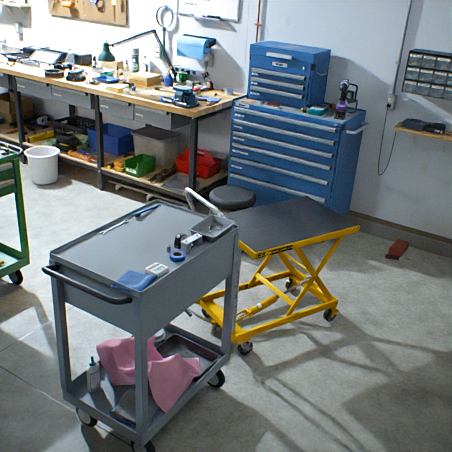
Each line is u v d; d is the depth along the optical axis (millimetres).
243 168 4276
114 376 2472
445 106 3780
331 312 3257
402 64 3837
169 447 2387
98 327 3111
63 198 4668
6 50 5543
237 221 2983
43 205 4519
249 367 2885
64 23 5404
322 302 3479
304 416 2597
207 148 4993
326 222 3038
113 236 2254
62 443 2371
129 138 5092
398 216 4237
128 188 4949
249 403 2652
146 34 4921
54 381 2705
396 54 3834
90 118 5663
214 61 4640
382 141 4102
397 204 4208
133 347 2471
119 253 2132
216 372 2609
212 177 4708
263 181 4214
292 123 3889
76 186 4918
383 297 3575
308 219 3060
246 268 3802
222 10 4425
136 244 2205
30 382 2689
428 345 3147
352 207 4420
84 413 2418
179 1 4609
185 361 2507
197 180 4624
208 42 4524
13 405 2549
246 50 4445
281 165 4084
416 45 3746
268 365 2908
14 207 4451
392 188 4185
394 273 3864
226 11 4409
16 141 5267
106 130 5354
